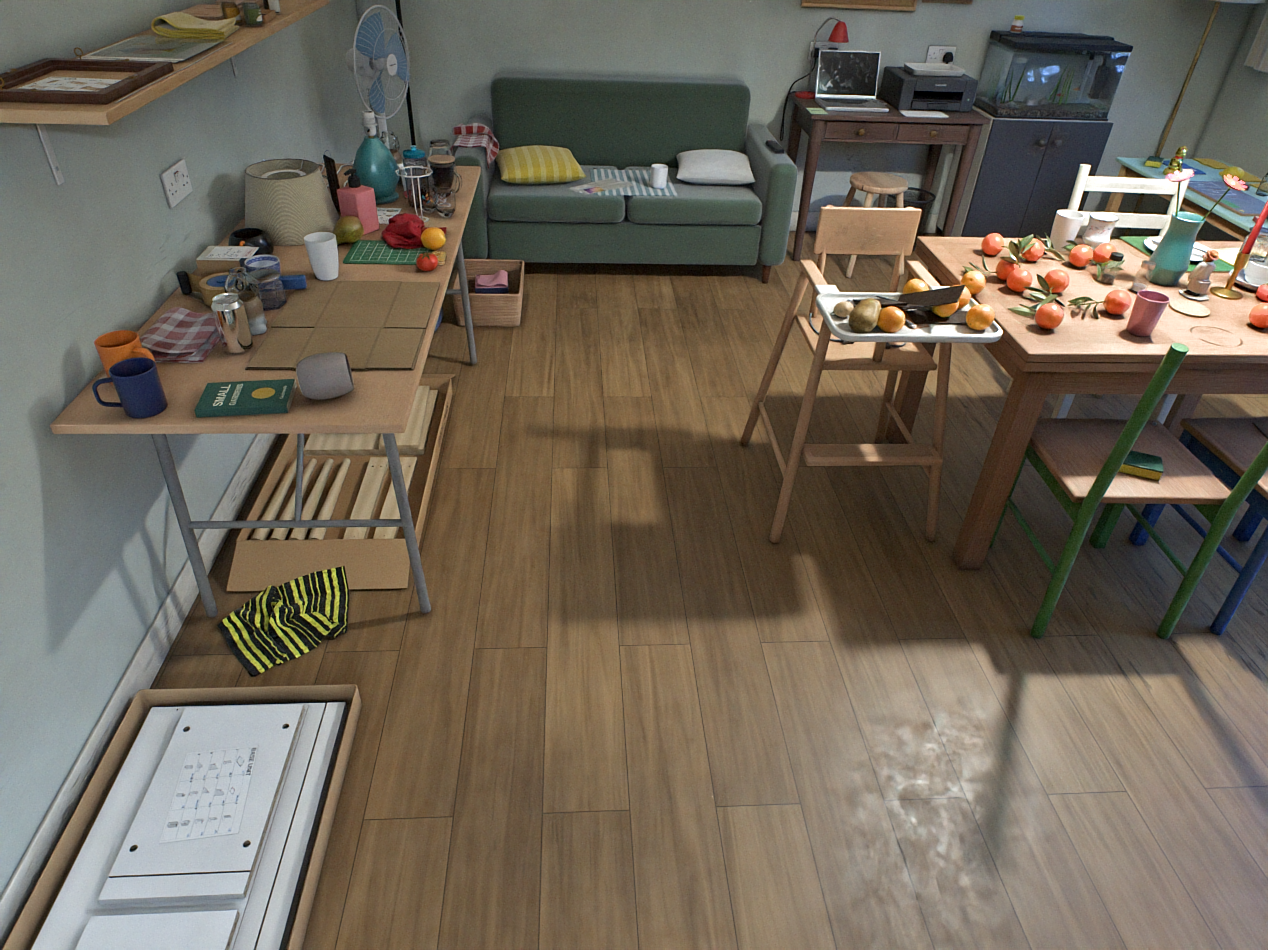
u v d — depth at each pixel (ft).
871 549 8.365
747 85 14.354
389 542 7.832
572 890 5.447
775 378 11.157
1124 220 9.737
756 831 5.837
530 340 11.768
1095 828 5.961
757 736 6.484
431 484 8.869
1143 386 7.111
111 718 6.068
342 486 8.834
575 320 12.349
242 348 6.122
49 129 5.432
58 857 5.304
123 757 6.076
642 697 6.746
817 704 6.760
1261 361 6.808
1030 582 8.060
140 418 5.409
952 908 5.451
